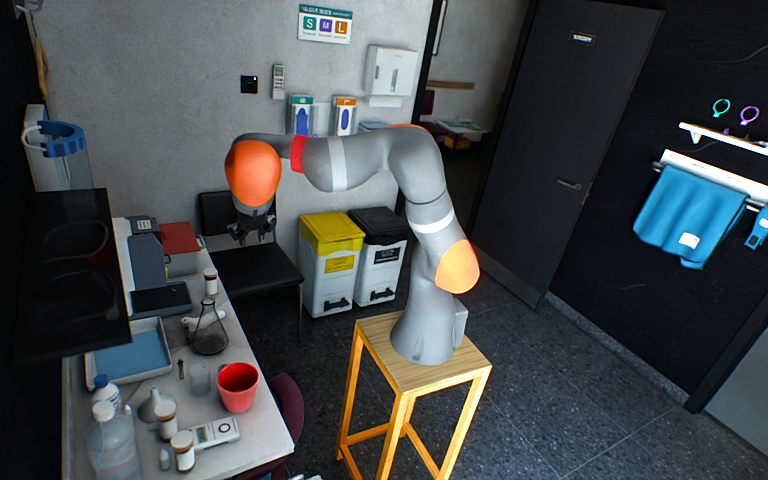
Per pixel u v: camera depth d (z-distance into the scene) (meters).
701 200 2.430
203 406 1.193
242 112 2.348
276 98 2.371
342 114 2.579
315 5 2.260
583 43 2.747
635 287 2.938
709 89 2.420
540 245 3.271
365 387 2.509
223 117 2.312
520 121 3.233
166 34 2.001
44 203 1.127
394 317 1.724
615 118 2.662
